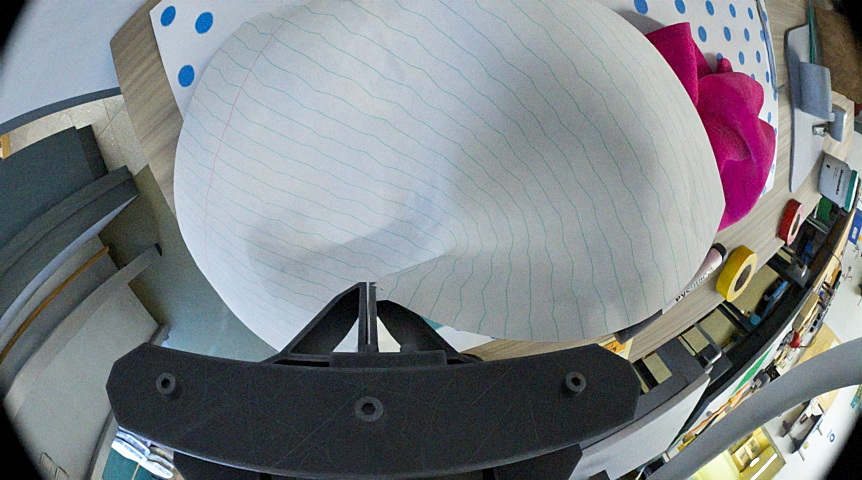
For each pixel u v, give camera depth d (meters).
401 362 0.056
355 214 0.137
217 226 0.124
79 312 0.509
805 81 0.115
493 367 0.054
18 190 0.299
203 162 0.108
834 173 0.166
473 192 0.133
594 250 0.099
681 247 0.085
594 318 0.090
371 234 0.146
